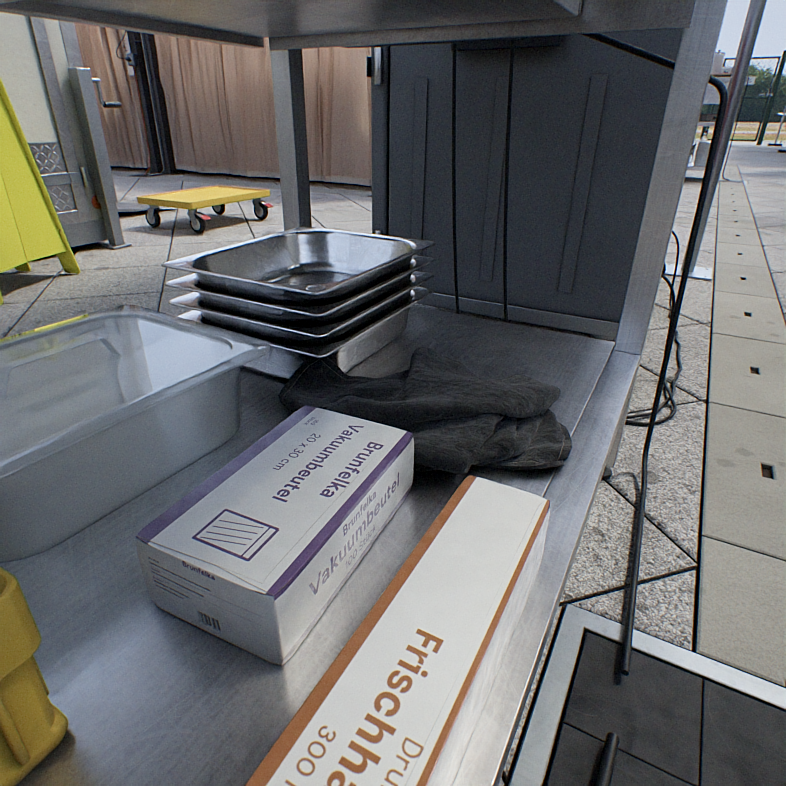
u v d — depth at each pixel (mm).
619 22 646
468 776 297
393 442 477
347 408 552
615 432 648
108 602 400
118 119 5489
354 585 416
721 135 1946
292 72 923
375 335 782
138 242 2620
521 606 378
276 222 3126
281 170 1004
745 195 4363
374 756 240
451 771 273
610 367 780
